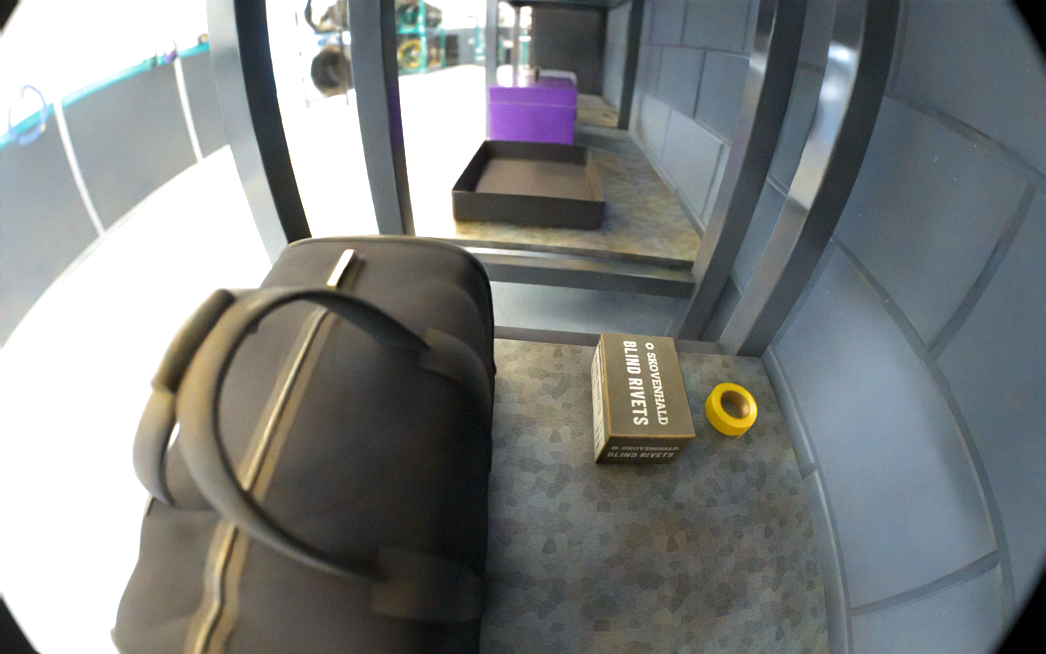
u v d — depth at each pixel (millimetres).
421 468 155
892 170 206
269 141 290
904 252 204
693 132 757
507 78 984
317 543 114
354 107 2949
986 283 104
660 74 967
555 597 224
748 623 183
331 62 3156
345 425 160
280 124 299
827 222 272
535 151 880
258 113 260
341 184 1351
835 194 250
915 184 177
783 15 246
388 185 485
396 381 184
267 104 269
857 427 254
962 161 111
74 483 298
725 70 549
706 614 199
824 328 336
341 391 174
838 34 165
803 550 223
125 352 612
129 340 646
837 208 259
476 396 211
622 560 246
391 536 126
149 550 85
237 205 1278
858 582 172
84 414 433
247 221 1144
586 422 351
